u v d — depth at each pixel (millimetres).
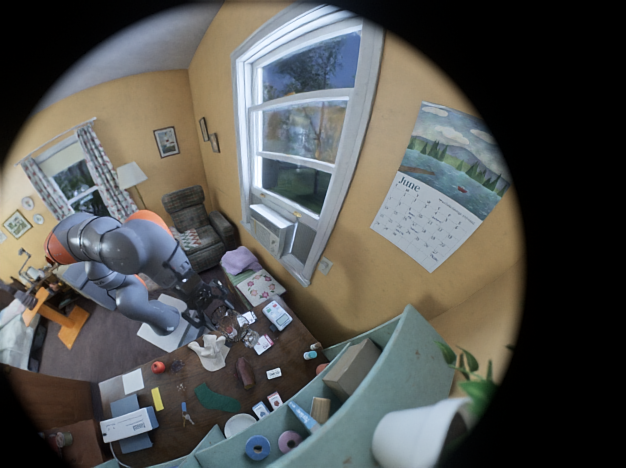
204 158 1675
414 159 200
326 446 89
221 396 483
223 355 609
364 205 416
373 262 475
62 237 199
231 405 459
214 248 1663
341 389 242
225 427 385
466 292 179
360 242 496
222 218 1778
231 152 1018
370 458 64
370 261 486
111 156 1040
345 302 700
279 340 660
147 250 232
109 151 987
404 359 142
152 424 336
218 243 1734
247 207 1278
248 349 633
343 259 610
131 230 208
